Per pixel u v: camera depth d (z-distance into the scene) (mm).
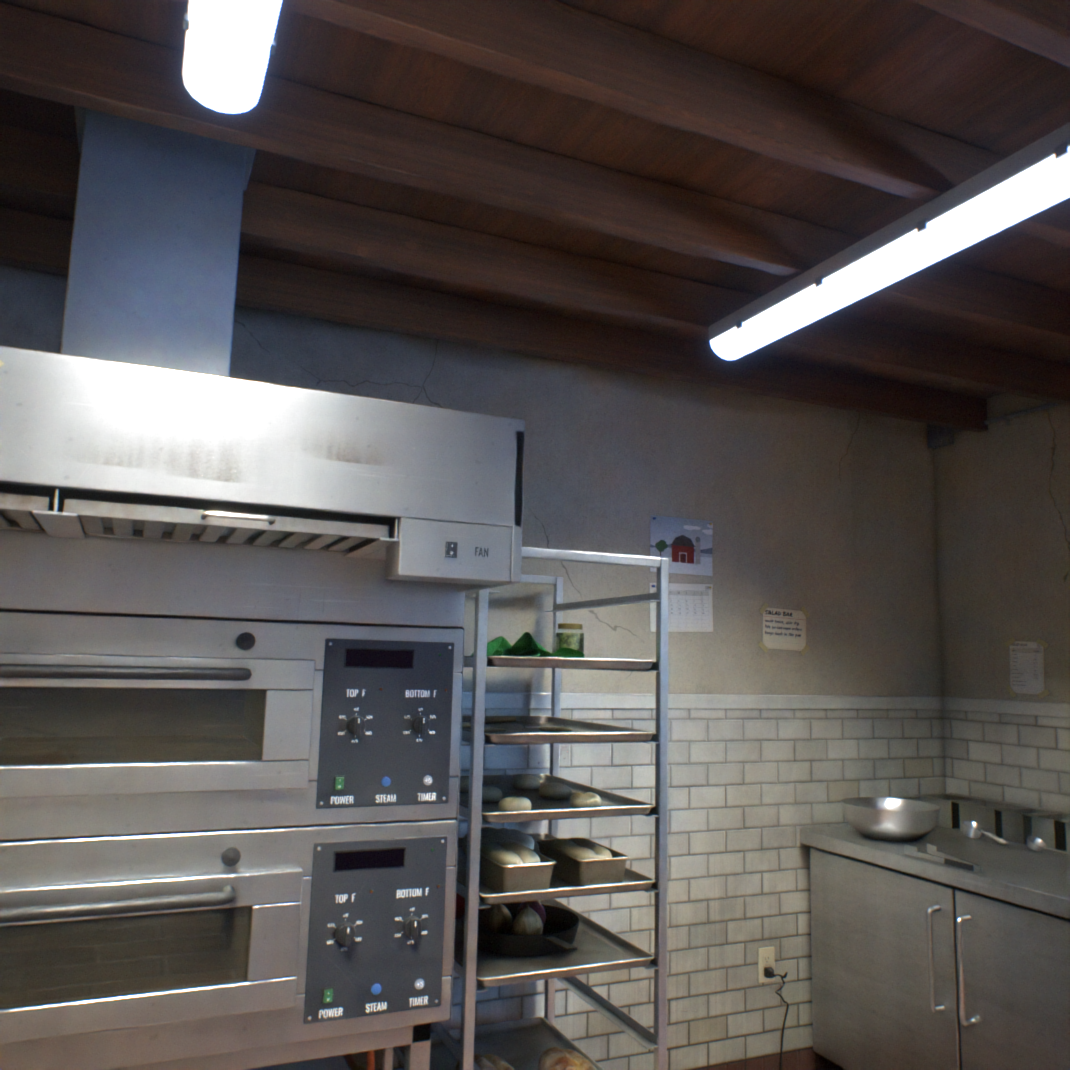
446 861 1752
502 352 3044
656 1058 2180
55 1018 1438
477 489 1558
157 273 1777
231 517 1369
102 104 1586
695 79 1587
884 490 3674
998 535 3490
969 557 3604
